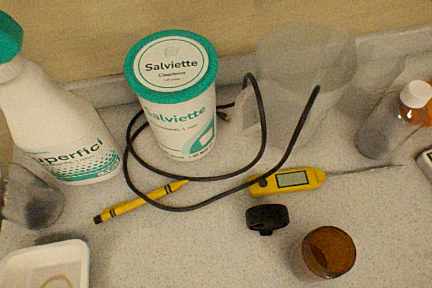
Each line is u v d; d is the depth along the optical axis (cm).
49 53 41.3
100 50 42.6
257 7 41.8
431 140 47.1
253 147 47.0
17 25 25.0
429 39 53.2
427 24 51.2
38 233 41.0
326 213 41.7
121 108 51.0
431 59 55.4
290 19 44.9
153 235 40.6
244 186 42.2
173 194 43.4
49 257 37.7
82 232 41.0
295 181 42.5
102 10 37.5
